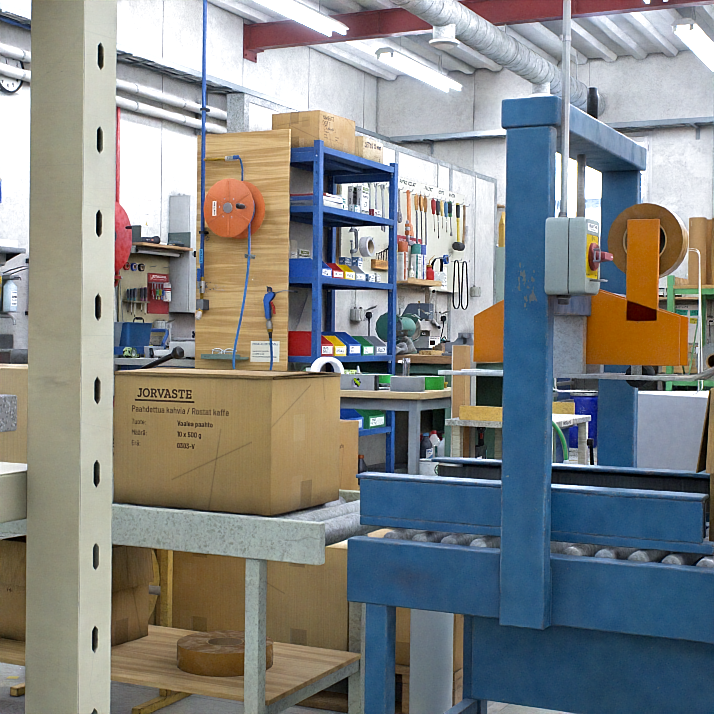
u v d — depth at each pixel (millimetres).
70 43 747
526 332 2142
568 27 2122
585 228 2072
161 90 9464
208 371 2710
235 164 6145
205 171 6221
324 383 2752
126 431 2722
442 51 11591
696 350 10831
